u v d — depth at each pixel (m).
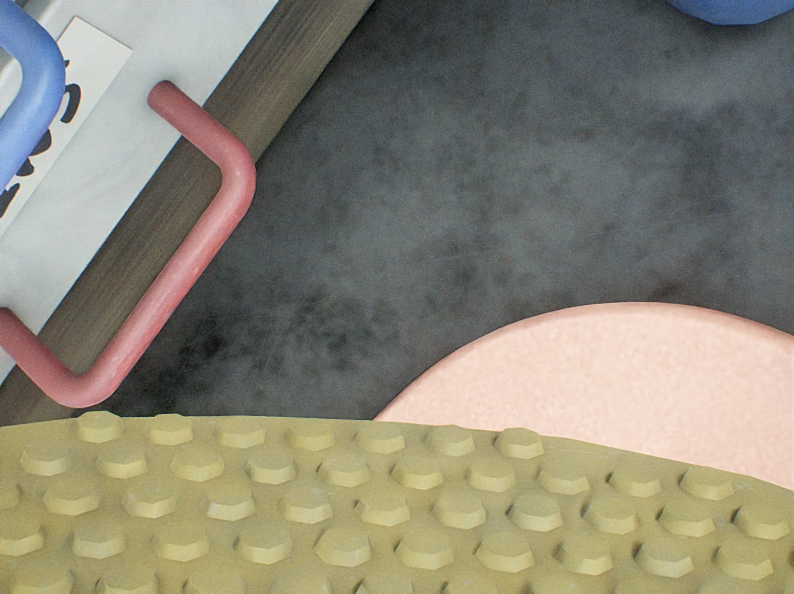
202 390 0.363
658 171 0.328
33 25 0.238
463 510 0.079
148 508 0.077
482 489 0.082
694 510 0.080
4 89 0.273
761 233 0.317
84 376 0.300
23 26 0.237
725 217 0.321
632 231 0.328
